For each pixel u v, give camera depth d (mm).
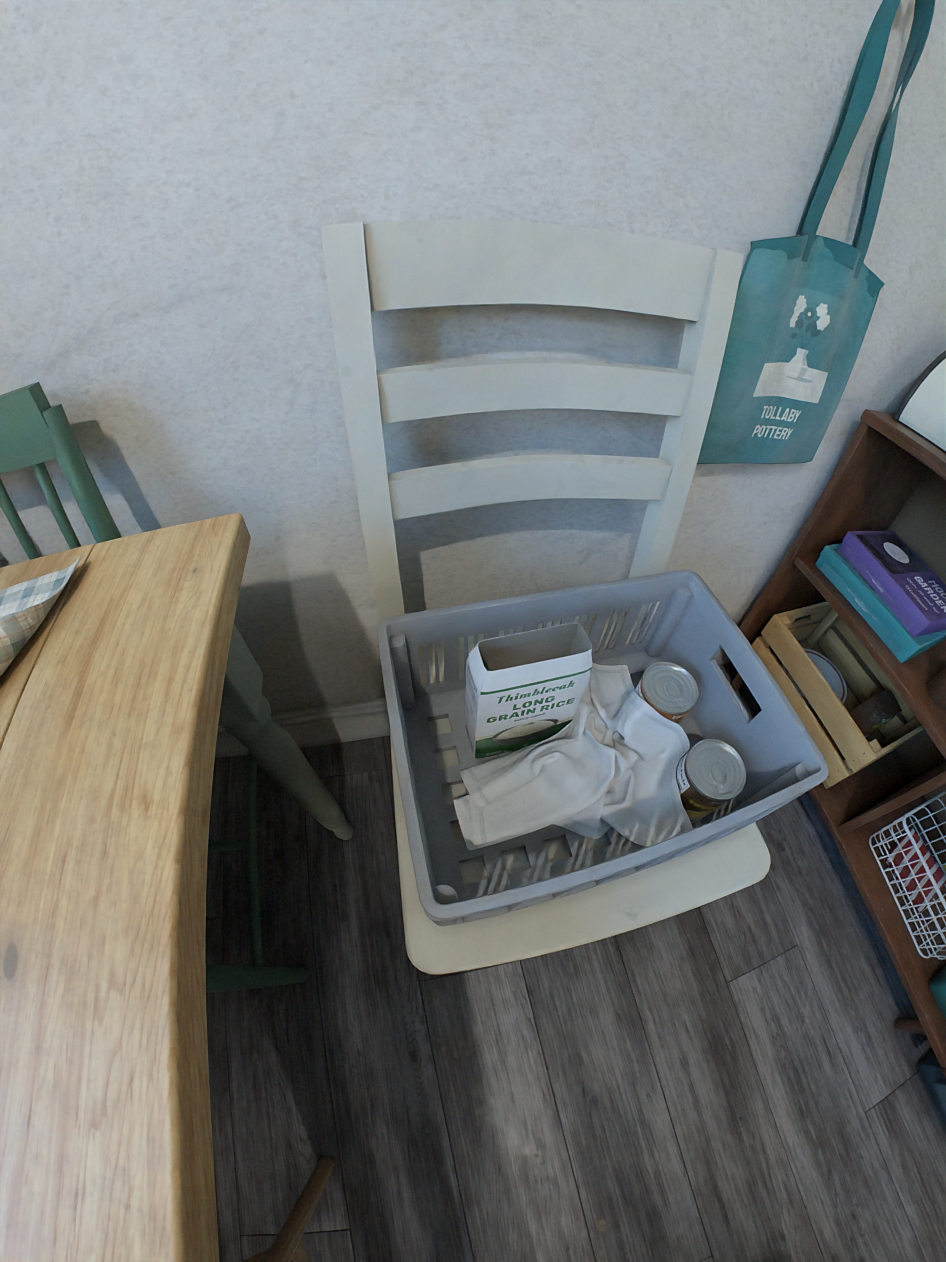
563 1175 425
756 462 574
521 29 203
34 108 167
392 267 308
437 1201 402
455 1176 430
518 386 408
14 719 211
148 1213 73
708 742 412
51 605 268
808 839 789
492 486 480
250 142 240
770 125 260
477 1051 577
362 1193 407
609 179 309
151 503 479
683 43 210
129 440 412
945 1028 399
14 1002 113
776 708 371
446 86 235
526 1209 391
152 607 278
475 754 479
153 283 305
